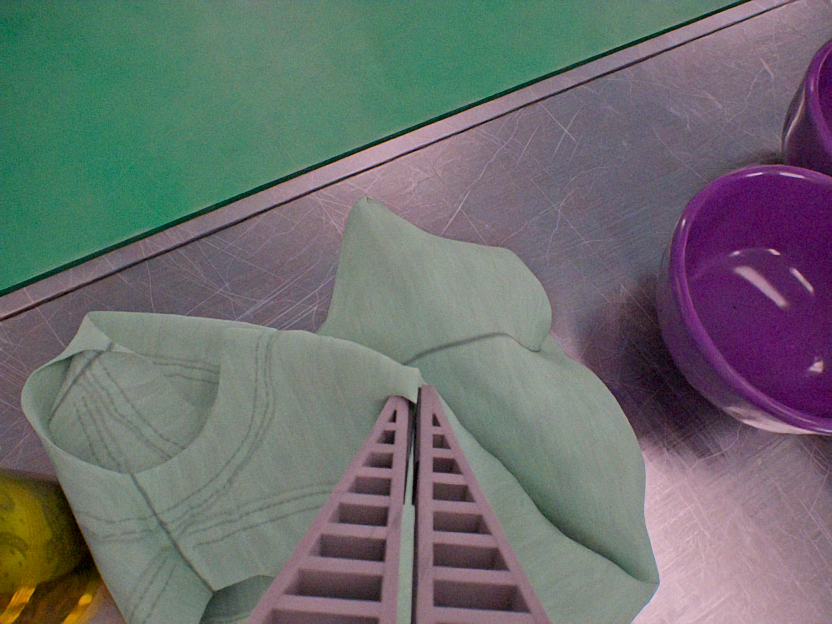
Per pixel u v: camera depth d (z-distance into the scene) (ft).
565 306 1.005
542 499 0.781
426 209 1.050
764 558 0.884
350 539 0.448
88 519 0.735
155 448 0.840
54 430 0.825
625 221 1.075
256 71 1.119
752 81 1.224
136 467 0.813
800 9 1.316
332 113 1.099
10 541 0.613
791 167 0.901
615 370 0.972
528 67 1.177
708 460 0.931
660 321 0.905
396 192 1.057
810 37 1.286
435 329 0.700
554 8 1.240
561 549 0.734
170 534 0.784
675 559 0.874
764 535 0.896
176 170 1.030
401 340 0.711
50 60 1.091
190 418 0.876
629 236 1.065
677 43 1.241
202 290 0.963
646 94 1.186
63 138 1.034
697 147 1.149
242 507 0.763
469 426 0.769
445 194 1.064
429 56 1.166
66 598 0.728
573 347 0.980
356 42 1.164
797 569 0.882
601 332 0.994
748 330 0.984
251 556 0.763
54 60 1.092
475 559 0.455
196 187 1.021
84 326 0.843
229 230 1.004
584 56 1.199
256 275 0.980
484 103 1.140
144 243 0.980
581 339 0.986
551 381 0.729
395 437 0.559
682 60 1.228
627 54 1.216
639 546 0.740
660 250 1.060
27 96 1.059
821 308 0.984
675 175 1.121
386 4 1.206
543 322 0.844
